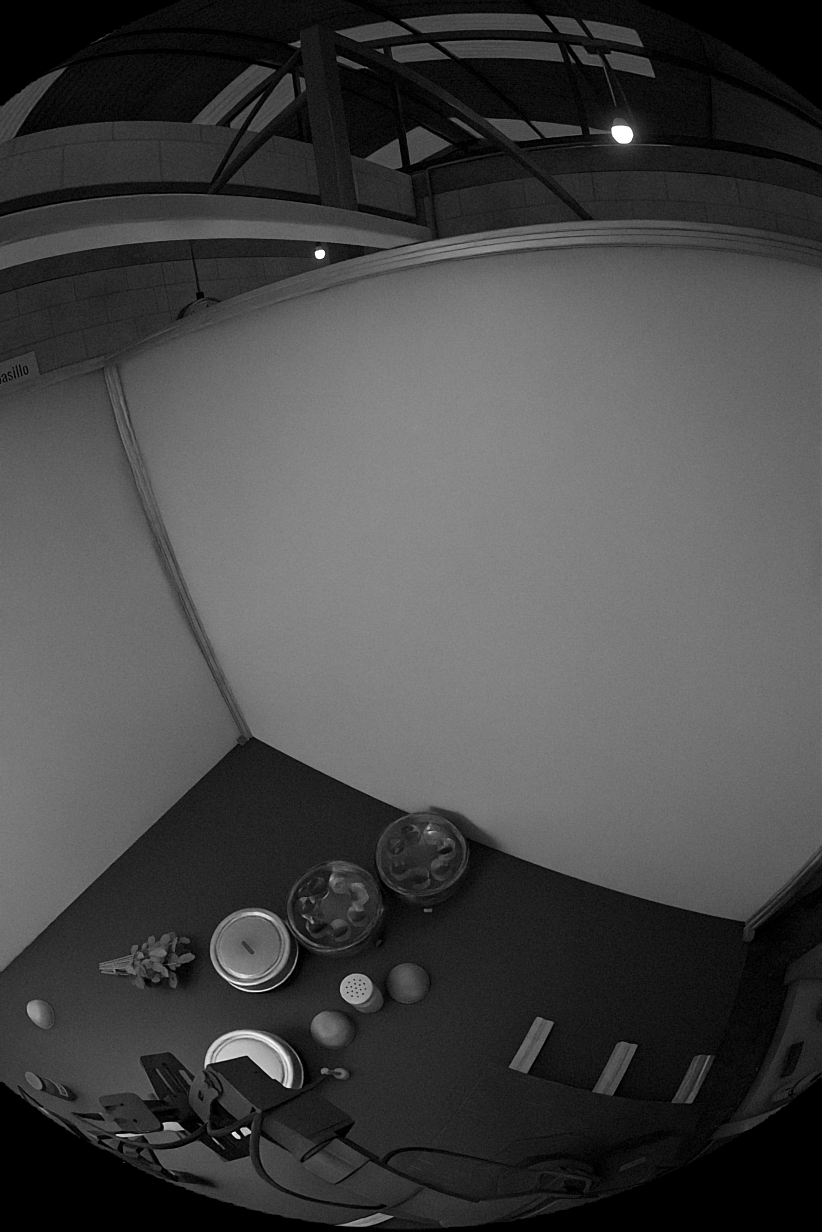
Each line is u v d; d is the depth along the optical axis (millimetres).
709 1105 547
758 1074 559
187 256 2660
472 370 406
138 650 871
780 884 499
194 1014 564
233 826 934
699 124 1886
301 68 2061
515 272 338
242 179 1345
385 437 495
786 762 418
